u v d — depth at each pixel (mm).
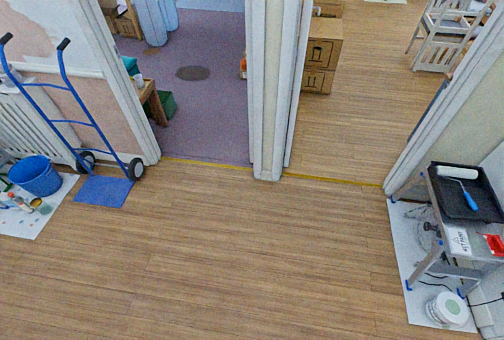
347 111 2852
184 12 4370
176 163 2386
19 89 1584
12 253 1868
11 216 2044
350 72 3316
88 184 2228
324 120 2759
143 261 1842
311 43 2614
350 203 2144
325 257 1870
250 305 1676
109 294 1709
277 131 1818
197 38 3826
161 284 1749
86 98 1863
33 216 2045
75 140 2185
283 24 1273
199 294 1713
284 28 1285
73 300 1685
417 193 2105
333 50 2638
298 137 2602
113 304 1673
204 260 1849
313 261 1851
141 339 1559
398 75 3284
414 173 1954
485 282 1614
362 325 1613
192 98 2968
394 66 3410
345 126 2706
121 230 1983
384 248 1914
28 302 1676
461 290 1698
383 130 2674
